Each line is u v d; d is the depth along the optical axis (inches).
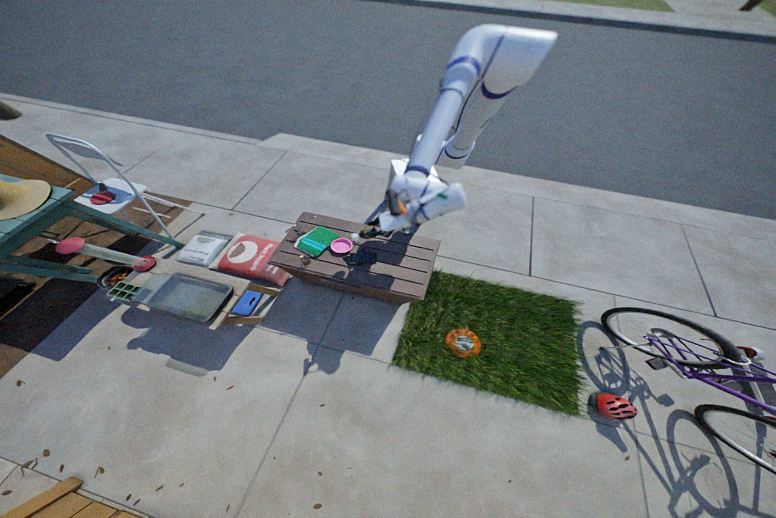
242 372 48.70
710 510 39.55
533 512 38.95
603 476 41.49
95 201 49.26
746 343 54.05
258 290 47.23
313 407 45.82
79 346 50.58
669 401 47.69
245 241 60.16
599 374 49.99
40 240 64.28
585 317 56.40
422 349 51.65
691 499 40.20
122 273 47.85
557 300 58.31
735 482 41.47
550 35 19.65
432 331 51.13
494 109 28.22
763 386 47.25
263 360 49.96
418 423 44.87
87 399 45.68
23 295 56.18
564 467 42.01
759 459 39.83
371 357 50.74
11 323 52.75
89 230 66.22
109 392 46.36
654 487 40.89
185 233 66.50
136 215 69.51
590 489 40.57
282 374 48.67
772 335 55.14
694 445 44.06
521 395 45.61
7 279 51.61
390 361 50.41
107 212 48.36
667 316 41.26
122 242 64.40
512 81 23.14
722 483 41.36
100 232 65.96
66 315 53.85
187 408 45.29
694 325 38.33
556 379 46.75
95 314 54.19
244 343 51.64
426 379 48.78
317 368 49.39
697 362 40.82
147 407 45.23
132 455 41.55
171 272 41.46
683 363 42.85
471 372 48.78
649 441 44.22
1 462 40.67
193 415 44.74
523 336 51.55
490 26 20.32
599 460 42.62
